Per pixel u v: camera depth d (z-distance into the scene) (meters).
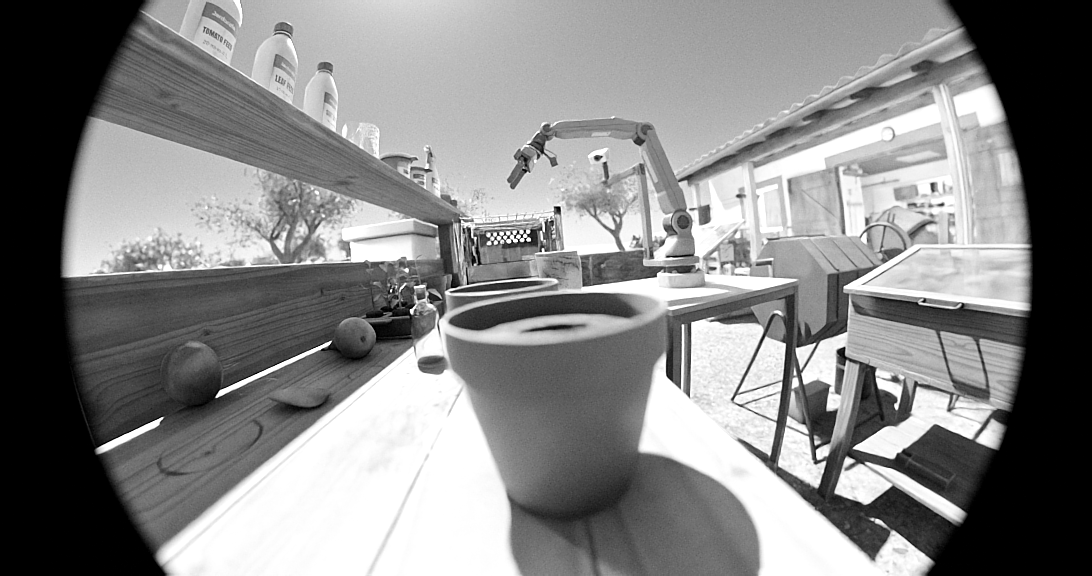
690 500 0.113
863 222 3.898
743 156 3.592
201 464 0.113
